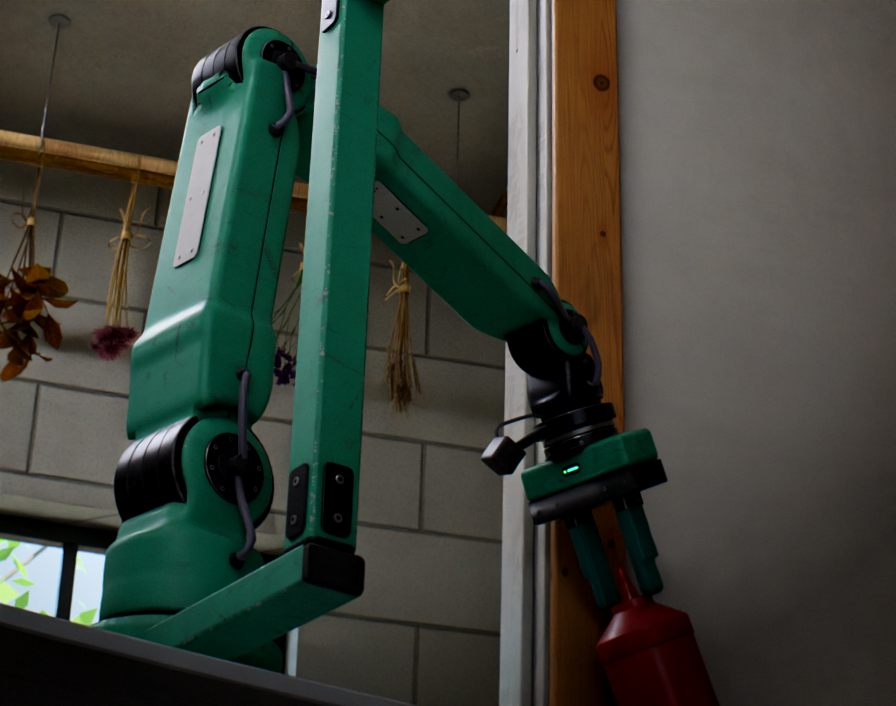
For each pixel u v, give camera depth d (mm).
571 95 2071
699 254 2027
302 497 1216
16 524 4188
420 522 4308
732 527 1875
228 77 1621
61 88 4360
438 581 4246
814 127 2150
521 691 1764
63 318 4345
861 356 2012
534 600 1811
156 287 1555
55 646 1062
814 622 1843
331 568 1189
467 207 1731
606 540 1819
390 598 4199
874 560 1894
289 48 1652
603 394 1770
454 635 4190
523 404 1919
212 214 1546
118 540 1402
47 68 4302
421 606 4206
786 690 1800
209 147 1599
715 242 2040
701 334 1979
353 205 1331
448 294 1756
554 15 2123
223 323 1477
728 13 2202
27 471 4141
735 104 2139
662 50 2151
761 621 1831
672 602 1819
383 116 1699
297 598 1202
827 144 2143
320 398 1247
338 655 4103
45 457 4168
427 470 4377
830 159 2133
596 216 2002
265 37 1644
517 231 2048
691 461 1901
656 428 1911
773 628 1830
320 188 1341
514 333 1778
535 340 1760
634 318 1969
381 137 1686
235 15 4127
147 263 4467
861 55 2220
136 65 4281
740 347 1982
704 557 1851
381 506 4305
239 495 1416
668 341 1965
